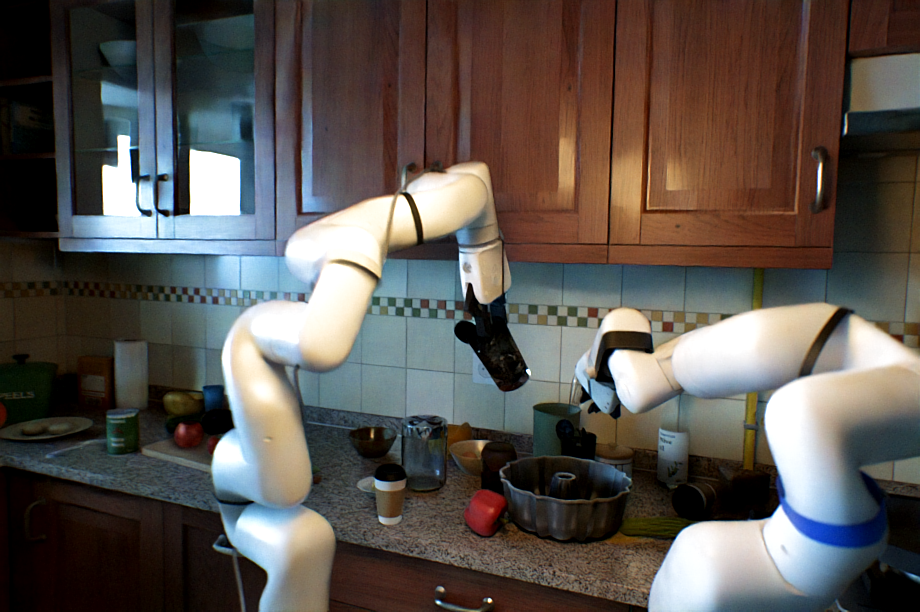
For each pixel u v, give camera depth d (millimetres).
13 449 1644
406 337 1821
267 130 1566
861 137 1140
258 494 815
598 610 1069
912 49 1077
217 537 1396
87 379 2070
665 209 1230
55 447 1666
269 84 1555
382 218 901
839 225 1390
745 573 600
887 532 538
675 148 1209
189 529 1427
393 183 1451
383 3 1424
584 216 1283
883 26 1070
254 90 1579
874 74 1113
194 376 2137
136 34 1710
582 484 1356
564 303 1637
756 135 1155
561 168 1298
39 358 2282
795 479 531
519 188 1332
